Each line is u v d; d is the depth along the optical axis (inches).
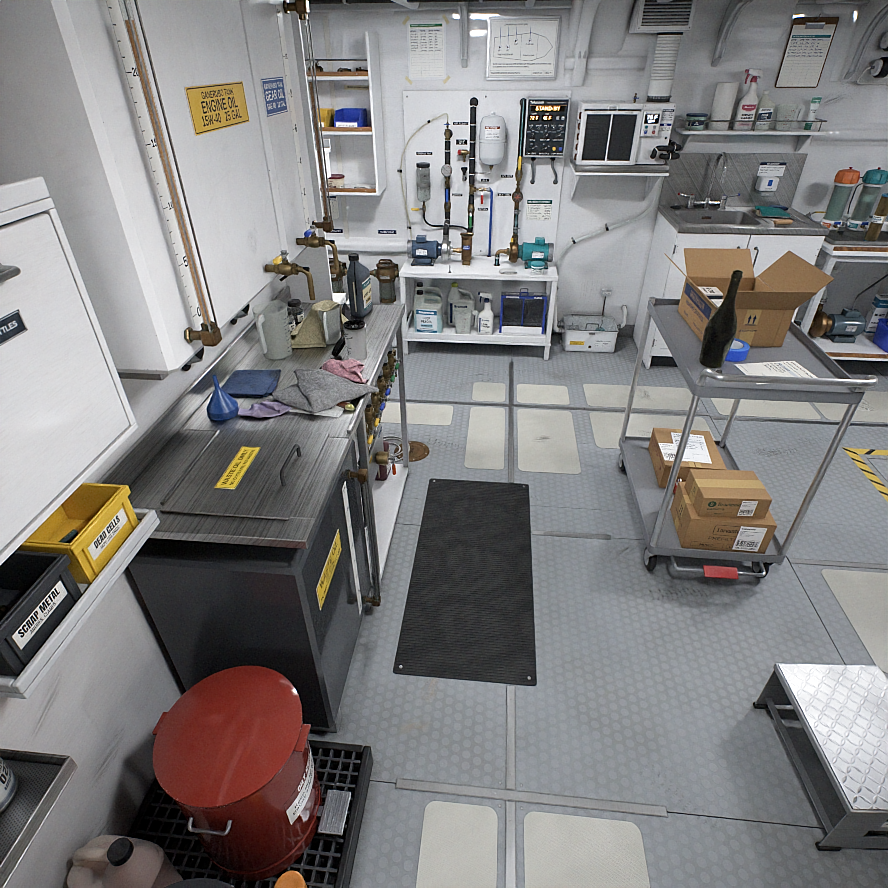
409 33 126.57
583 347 152.82
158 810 57.98
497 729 68.10
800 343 79.71
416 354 152.92
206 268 43.10
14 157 32.35
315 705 62.91
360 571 75.38
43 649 34.28
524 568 89.16
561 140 132.33
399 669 74.63
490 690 72.26
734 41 121.63
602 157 127.70
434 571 88.75
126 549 41.49
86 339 34.68
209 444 58.02
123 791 55.44
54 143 31.69
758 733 67.51
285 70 56.09
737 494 80.05
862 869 56.24
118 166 32.70
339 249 154.43
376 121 130.24
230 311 47.34
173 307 38.99
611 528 96.67
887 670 74.17
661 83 121.59
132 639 55.59
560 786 62.77
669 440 99.59
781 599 83.96
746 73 124.60
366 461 71.45
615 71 126.59
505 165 139.39
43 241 31.03
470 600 84.01
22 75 29.90
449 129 134.00
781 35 120.23
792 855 57.26
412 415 127.06
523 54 126.49
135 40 30.32
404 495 104.22
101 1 30.66
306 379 65.38
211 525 48.49
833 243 125.28
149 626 58.33
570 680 73.35
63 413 33.14
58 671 46.03
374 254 155.70
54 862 46.71
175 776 44.73
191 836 55.90
